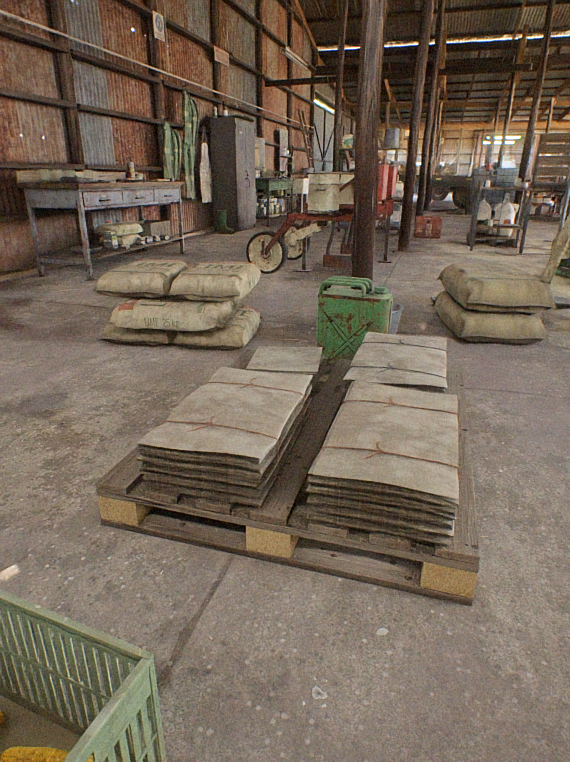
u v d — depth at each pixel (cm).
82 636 77.3
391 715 93.2
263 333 318.0
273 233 475.4
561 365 267.5
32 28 485.4
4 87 463.4
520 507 152.2
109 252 503.3
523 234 652.6
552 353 285.7
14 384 238.3
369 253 303.3
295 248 564.8
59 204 452.9
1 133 465.5
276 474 139.7
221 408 146.4
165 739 89.0
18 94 459.8
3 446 184.1
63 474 167.2
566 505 153.3
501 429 199.2
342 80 1001.4
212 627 111.1
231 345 277.4
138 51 651.0
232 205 868.3
